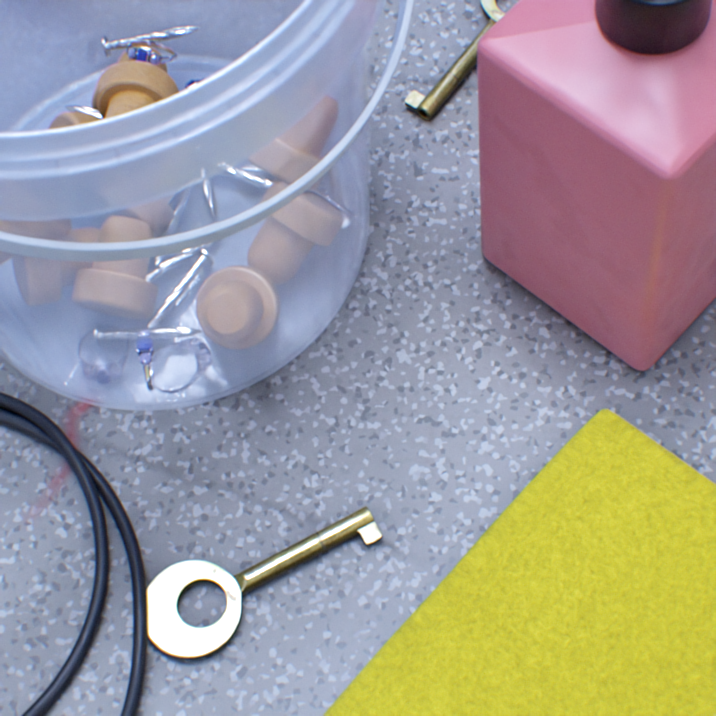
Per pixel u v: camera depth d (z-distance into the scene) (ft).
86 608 1.938
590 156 1.733
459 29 2.271
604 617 1.854
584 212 1.826
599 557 1.884
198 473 2.004
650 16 1.635
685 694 1.802
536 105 1.739
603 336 2.008
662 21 1.640
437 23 2.278
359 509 1.969
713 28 1.708
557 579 1.876
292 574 1.939
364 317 2.083
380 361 2.054
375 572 1.932
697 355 2.026
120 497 1.998
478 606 1.863
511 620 1.854
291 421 2.026
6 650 1.922
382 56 2.260
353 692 1.822
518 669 1.823
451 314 2.076
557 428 1.997
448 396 2.026
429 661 1.829
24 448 2.036
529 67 1.723
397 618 1.906
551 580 1.876
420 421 2.014
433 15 2.284
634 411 1.999
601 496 1.916
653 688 1.810
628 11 1.641
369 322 2.079
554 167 1.804
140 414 2.045
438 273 2.103
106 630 1.925
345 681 1.877
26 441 2.040
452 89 2.210
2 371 2.086
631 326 1.937
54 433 2.006
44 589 1.952
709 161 1.705
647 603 1.858
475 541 1.941
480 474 1.977
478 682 1.814
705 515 1.899
